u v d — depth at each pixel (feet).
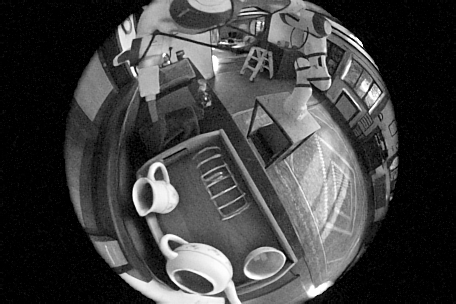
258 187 0.844
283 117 1.982
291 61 5.411
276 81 6.764
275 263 0.424
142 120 1.190
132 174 0.839
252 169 0.912
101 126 0.579
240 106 5.178
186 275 0.324
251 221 0.695
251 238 0.629
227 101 5.345
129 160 0.865
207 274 0.254
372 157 2.580
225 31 11.575
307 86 1.321
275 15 2.259
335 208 2.780
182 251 0.371
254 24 8.178
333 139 4.497
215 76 6.772
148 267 0.248
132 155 0.941
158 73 0.458
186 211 0.716
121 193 0.550
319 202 3.061
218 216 0.713
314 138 4.440
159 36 0.233
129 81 1.109
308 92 1.378
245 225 0.681
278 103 2.179
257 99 2.251
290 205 3.145
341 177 3.441
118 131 0.584
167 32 0.250
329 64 4.142
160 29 0.191
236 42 11.098
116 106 0.709
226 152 0.947
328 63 4.134
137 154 0.950
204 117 1.165
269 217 0.609
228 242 0.614
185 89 1.437
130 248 0.207
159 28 0.179
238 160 0.793
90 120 0.352
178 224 0.658
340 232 2.020
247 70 7.399
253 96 5.610
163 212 0.548
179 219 0.679
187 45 3.663
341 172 3.564
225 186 0.819
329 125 4.996
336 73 4.023
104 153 0.419
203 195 0.782
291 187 3.441
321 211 2.865
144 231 0.579
